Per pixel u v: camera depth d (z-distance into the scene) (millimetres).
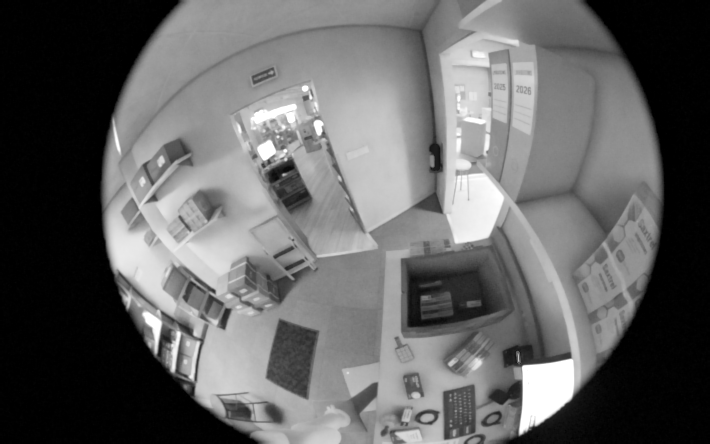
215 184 924
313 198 3223
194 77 396
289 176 2780
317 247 2130
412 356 400
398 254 851
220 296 896
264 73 783
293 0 327
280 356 840
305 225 2564
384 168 1884
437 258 583
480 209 2127
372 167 1790
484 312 477
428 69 1539
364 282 1610
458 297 576
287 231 1495
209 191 901
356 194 1837
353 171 1685
